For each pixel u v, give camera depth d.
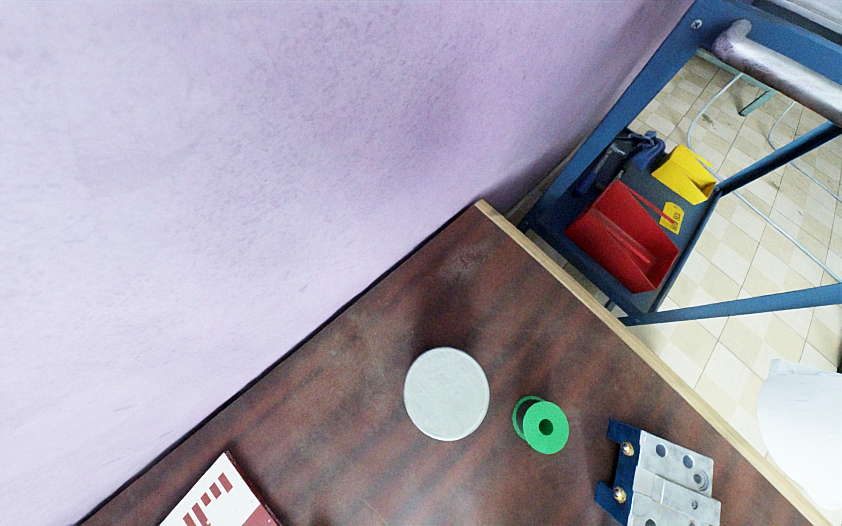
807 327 0.716
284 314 0.244
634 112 0.300
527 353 0.310
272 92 0.092
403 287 0.357
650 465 0.210
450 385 0.247
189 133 0.081
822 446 0.194
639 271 0.485
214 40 0.068
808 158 1.051
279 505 0.251
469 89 0.181
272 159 0.114
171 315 0.136
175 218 0.099
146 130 0.071
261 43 0.077
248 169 0.109
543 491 0.245
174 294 0.127
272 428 0.286
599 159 0.713
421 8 0.106
